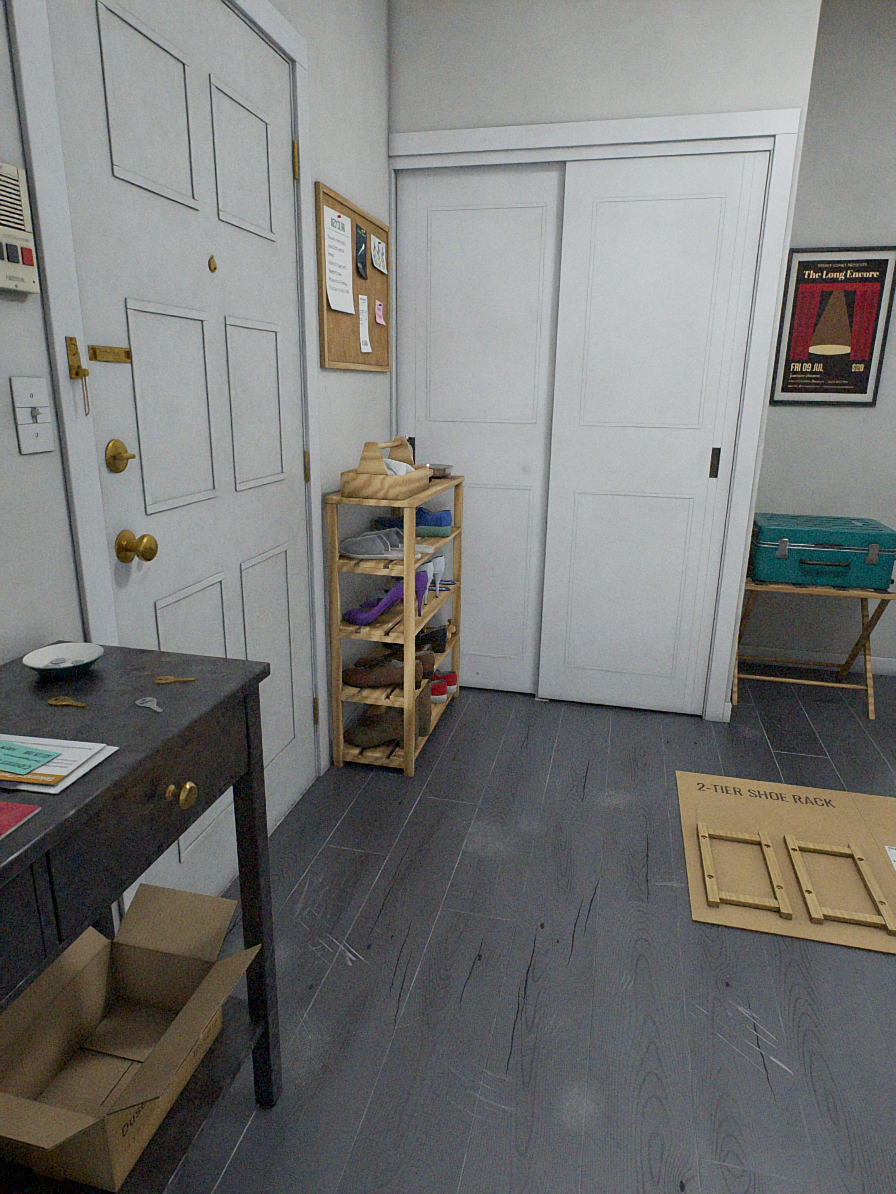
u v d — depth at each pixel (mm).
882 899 1877
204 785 1021
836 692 3225
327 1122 1314
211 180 1602
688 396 2652
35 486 1187
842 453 3234
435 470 2736
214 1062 1199
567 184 2563
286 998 1577
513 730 2821
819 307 3101
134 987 1291
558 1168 1242
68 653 1134
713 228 2496
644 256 2566
